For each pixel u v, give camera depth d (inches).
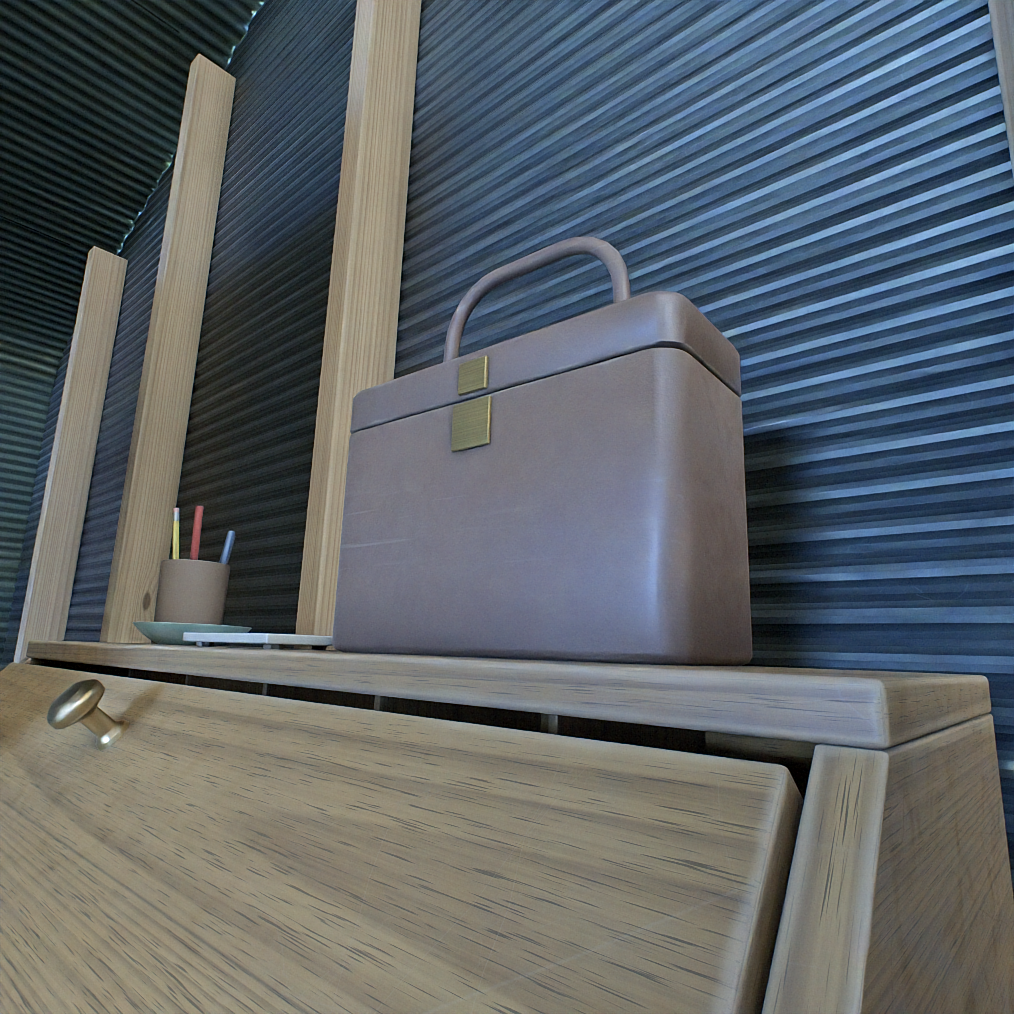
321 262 44.53
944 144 19.69
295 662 14.47
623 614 12.99
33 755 17.80
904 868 6.75
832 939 5.72
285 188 51.01
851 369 20.30
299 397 43.52
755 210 23.73
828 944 5.71
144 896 10.49
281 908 8.81
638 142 27.76
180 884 10.28
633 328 14.08
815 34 23.16
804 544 20.42
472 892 7.54
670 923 6.20
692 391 13.77
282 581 40.50
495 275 19.98
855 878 6.02
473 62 37.02
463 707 17.69
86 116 65.89
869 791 6.59
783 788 6.75
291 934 8.37
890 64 21.18
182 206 56.75
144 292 69.95
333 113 47.40
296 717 12.57
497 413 16.15
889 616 18.44
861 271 20.85
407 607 16.91
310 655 14.16
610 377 14.22
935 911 7.56
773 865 6.31
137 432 52.41
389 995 7.03
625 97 28.66
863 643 18.95
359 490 19.07
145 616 50.86
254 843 10.18
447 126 37.32
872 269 20.65
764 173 23.73
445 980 6.85
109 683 19.41
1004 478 17.31
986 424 17.73
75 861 12.37
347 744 11.05
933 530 18.15
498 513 15.54
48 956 10.48
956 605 17.53
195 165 58.05
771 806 6.62
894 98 20.91
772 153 23.41
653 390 13.52
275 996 7.74
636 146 27.87
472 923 7.23
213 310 55.85
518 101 33.58
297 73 53.02
